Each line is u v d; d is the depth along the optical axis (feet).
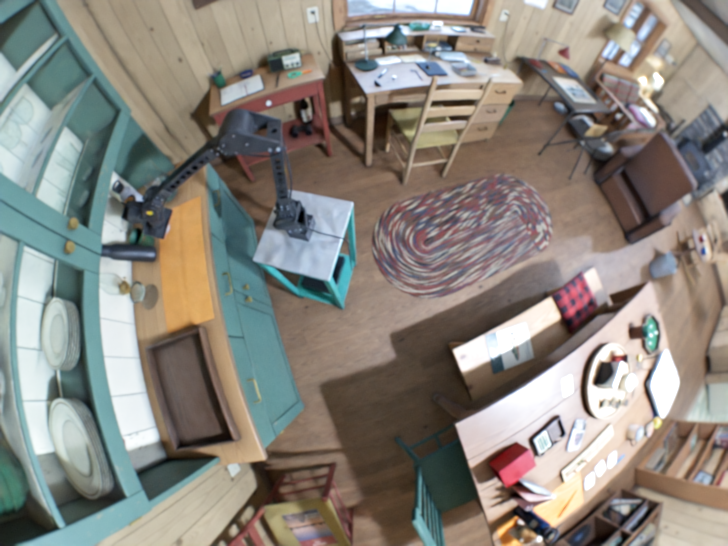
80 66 1.162
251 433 2.389
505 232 6.237
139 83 3.415
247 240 5.100
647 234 5.325
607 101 6.995
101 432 0.981
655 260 5.764
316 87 4.600
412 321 5.581
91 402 1.145
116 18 1.826
